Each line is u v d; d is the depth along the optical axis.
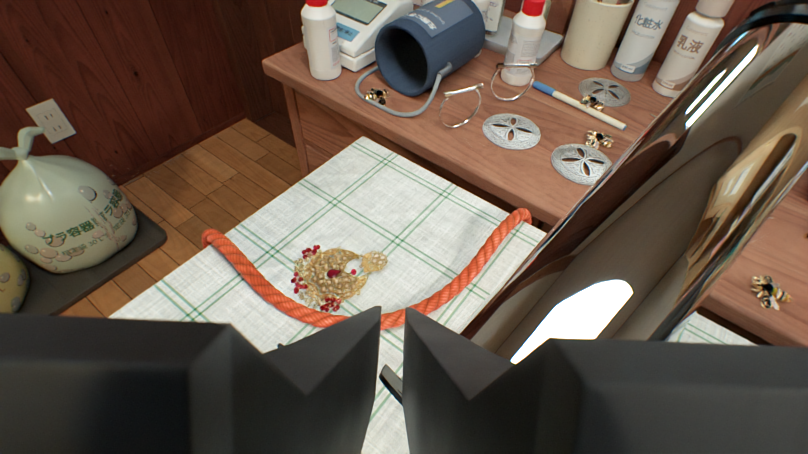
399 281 0.346
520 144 0.539
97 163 1.397
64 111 1.251
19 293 1.126
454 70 0.613
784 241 0.461
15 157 1.032
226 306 0.322
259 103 1.743
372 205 0.399
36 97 1.181
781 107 0.128
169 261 1.300
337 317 0.309
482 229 0.387
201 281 0.335
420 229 0.383
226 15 1.450
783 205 0.499
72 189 1.107
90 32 1.208
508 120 0.568
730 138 0.124
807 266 0.440
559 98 0.614
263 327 0.313
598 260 0.114
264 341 0.306
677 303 0.112
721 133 0.126
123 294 1.219
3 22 1.054
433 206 0.403
